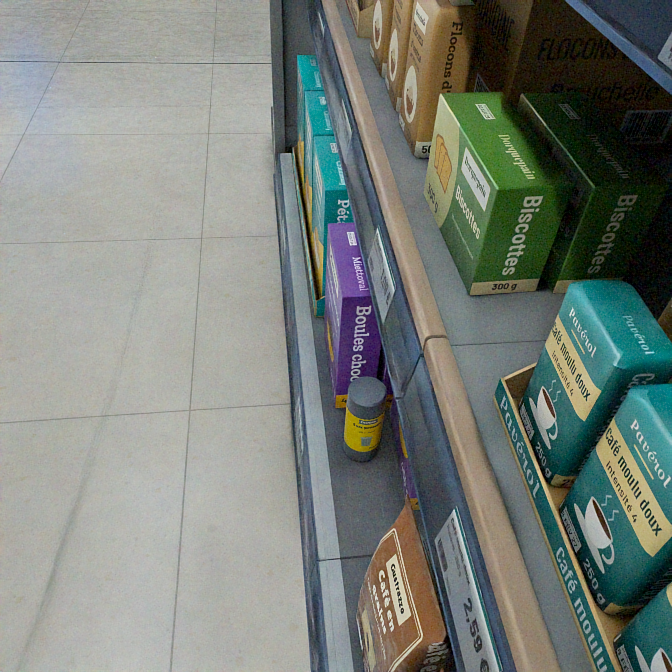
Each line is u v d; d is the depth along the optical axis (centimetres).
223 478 115.5
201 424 124.1
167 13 288.8
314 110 127.6
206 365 135.3
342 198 108.0
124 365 134.3
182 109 221.4
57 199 177.8
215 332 142.7
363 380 94.1
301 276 135.1
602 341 38.9
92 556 104.0
